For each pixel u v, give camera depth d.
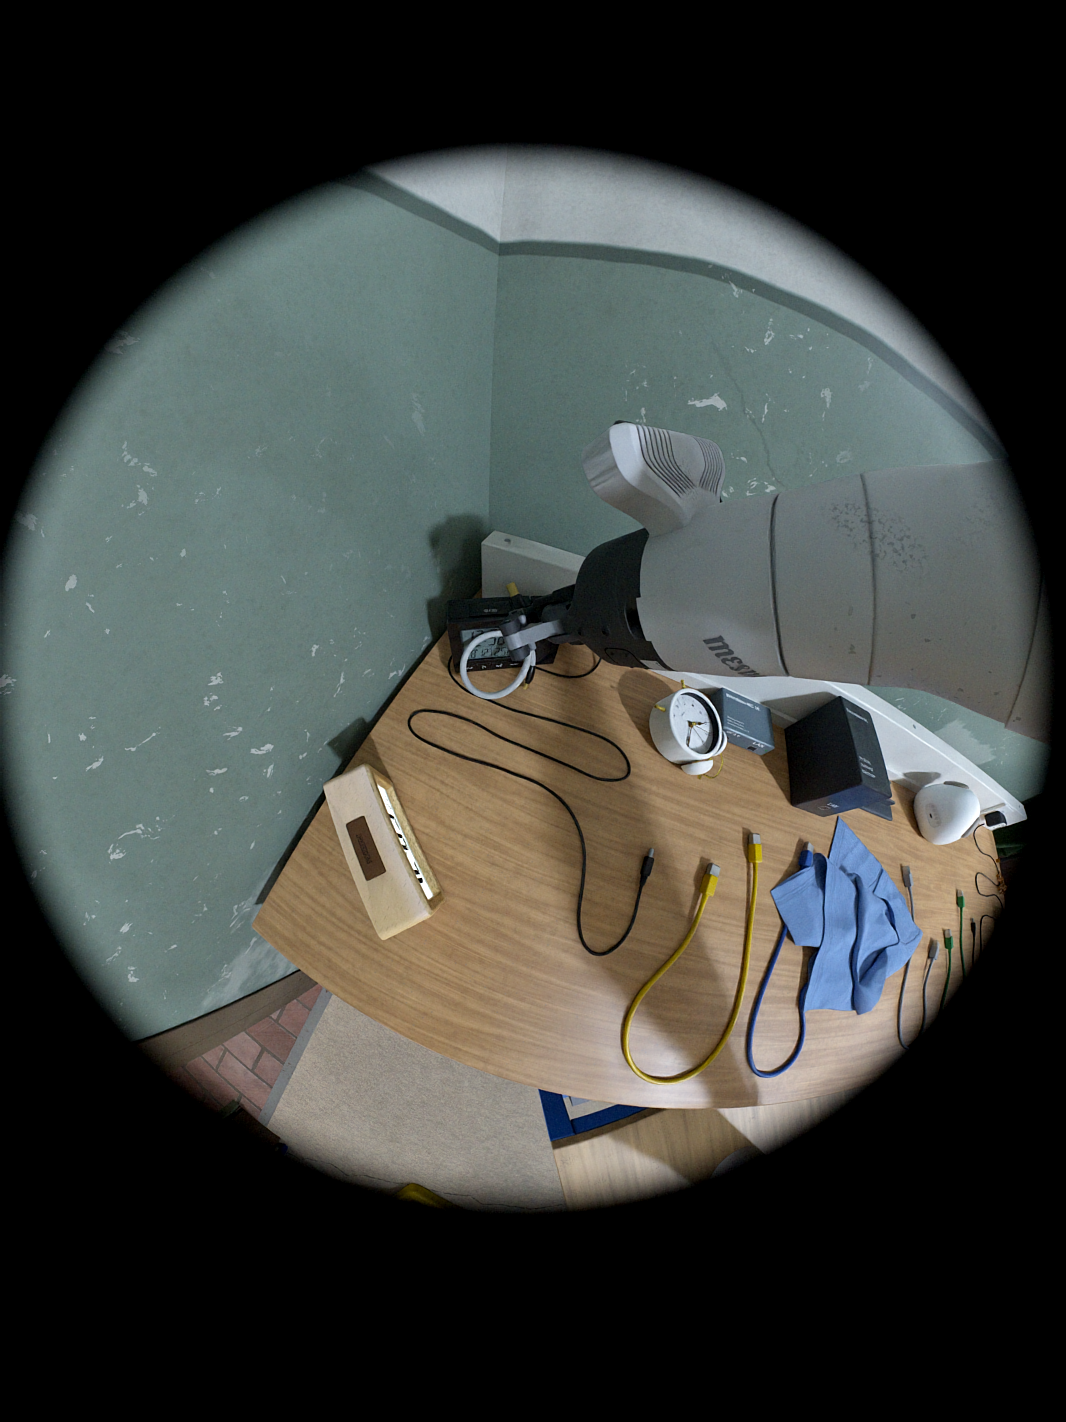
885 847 0.246
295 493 0.142
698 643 0.093
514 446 0.320
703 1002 0.169
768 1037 0.136
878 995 0.114
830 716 0.274
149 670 0.093
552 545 0.422
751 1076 0.113
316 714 0.240
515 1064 0.140
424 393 0.191
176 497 0.079
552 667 0.383
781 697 0.332
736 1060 0.127
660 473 0.082
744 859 0.253
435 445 0.241
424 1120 0.340
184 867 0.124
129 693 0.084
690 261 0.105
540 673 0.376
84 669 0.060
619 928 0.216
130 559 0.070
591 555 0.139
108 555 0.059
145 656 0.090
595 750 0.321
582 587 0.137
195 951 0.124
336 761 0.291
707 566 0.080
